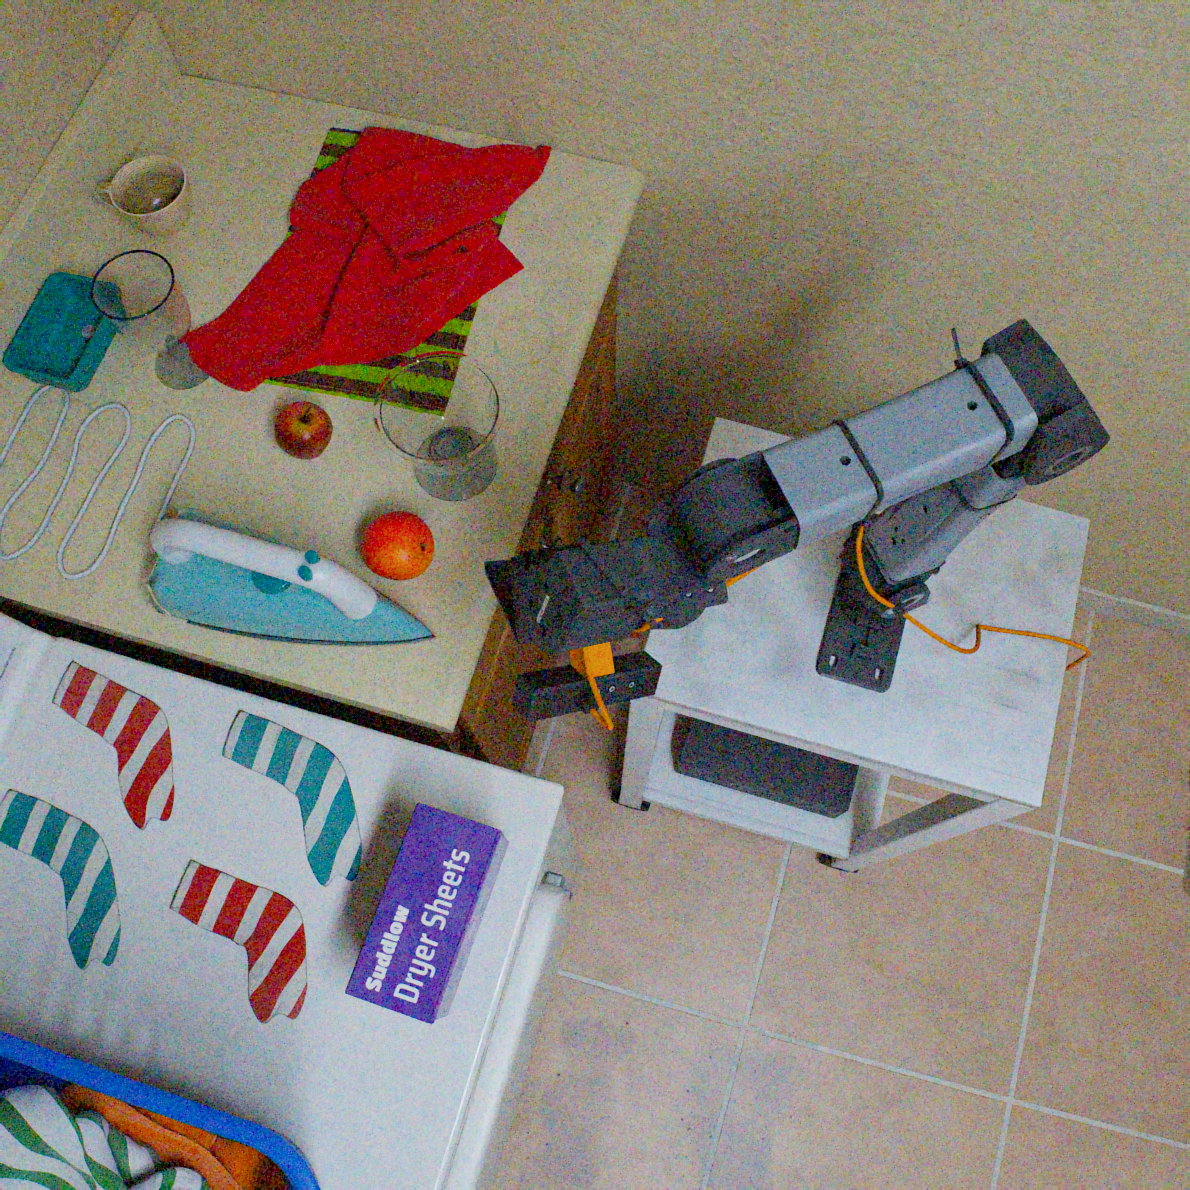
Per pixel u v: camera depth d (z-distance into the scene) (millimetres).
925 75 1024
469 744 1309
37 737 1041
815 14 995
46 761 1033
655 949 1845
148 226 1188
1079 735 1967
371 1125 927
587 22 1081
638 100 1166
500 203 1216
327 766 1028
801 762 1631
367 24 1165
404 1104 933
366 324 1174
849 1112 1758
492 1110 1054
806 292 1404
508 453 1143
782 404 1687
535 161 1246
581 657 811
